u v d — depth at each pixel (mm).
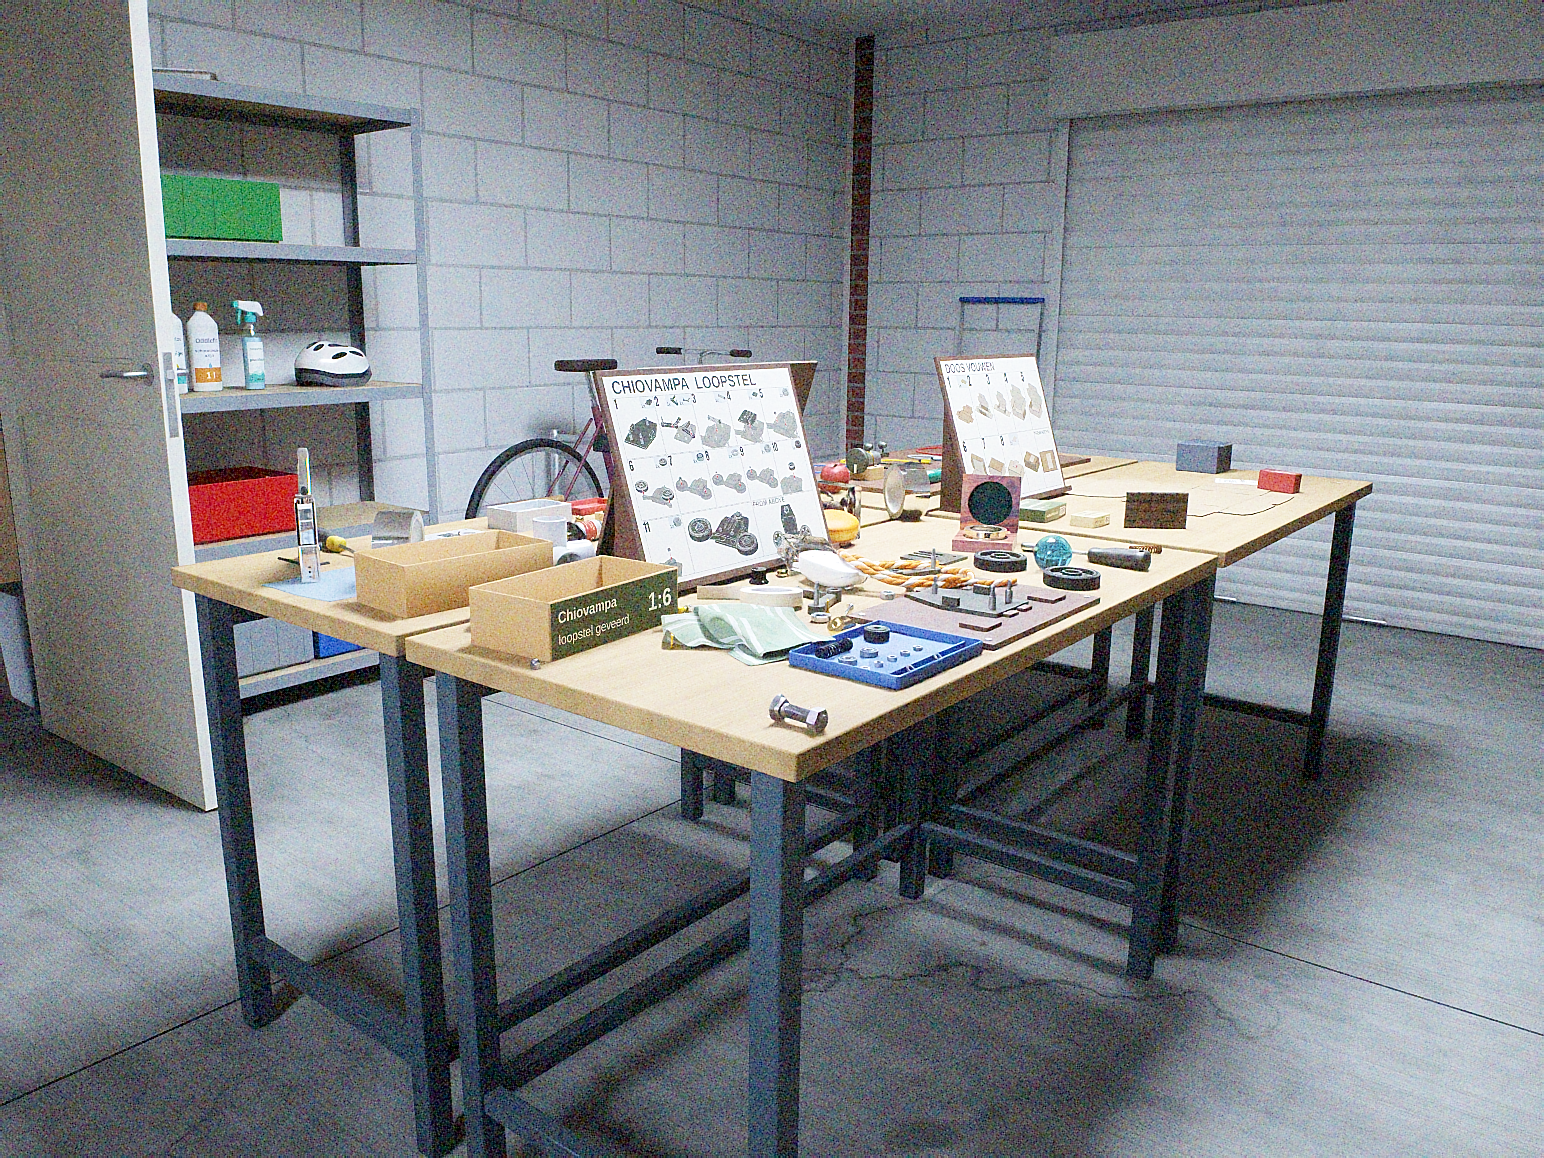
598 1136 1727
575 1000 2075
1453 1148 1698
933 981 2149
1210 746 3344
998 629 1471
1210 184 4867
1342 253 4593
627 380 1655
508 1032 1978
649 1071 1881
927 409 5942
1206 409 5024
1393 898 2460
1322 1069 1890
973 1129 1751
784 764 1082
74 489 2948
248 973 1940
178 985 2090
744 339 5563
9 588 3604
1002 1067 1899
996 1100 1818
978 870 2584
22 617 3439
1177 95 4721
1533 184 4159
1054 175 5312
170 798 2897
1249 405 4907
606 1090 1832
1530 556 4347
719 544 1747
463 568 1571
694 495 1723
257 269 3651
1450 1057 1916
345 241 3869
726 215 5329
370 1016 1726
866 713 1181
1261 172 4738
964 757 2806
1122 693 3268
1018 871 2581
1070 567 1785
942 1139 1729
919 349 5910
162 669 2829
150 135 2468
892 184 5835
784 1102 1208
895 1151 1703
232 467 3691
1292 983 2142
